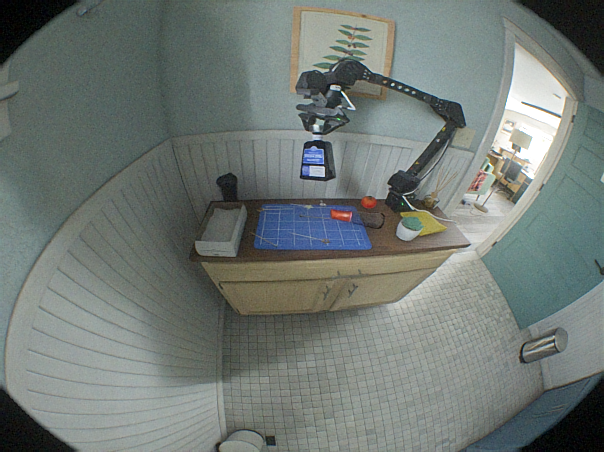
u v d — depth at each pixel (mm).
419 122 621
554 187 773
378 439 472
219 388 735
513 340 872
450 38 296
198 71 428
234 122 598
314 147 501
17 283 103
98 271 303
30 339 83
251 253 619
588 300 403
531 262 1015
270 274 708
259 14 279
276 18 299
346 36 353
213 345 895
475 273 1485
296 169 775
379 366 922
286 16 294
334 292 942
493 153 2991
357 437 508
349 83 385
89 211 279
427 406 626
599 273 336
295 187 844
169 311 572
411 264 756
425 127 637
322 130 480
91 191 290
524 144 1409
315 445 473
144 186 494
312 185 842
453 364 851
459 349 938
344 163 767
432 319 1167
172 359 483
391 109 584
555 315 686
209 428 424
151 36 244
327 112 419
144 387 286
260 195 861
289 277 736
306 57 420
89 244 288
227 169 744
